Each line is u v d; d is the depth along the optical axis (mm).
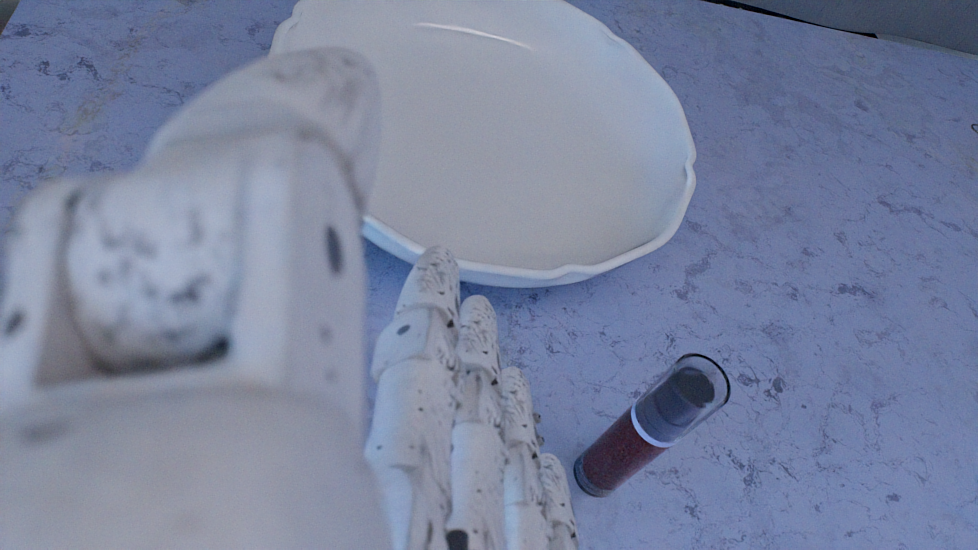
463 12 411
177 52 364
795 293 380
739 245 392
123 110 330
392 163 343
